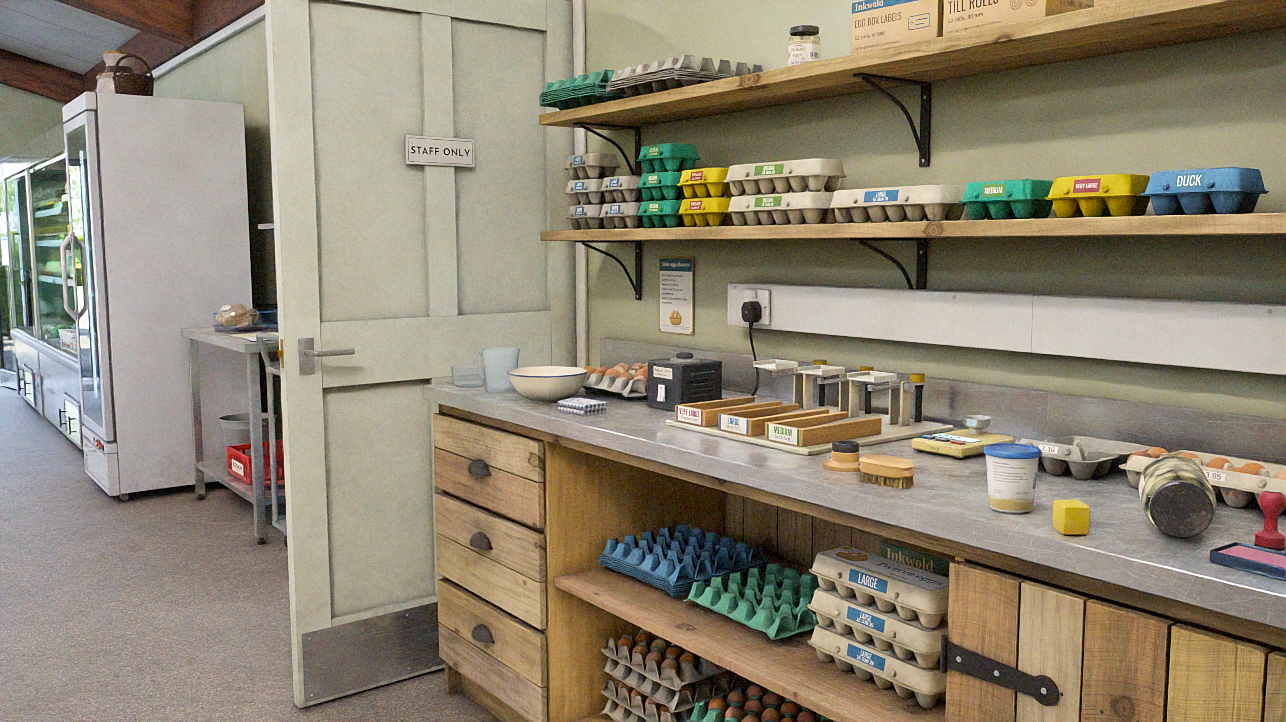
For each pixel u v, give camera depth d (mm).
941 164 2231
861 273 2429
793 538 2650
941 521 1529
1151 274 1885
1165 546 1350
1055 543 1383
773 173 2357
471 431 2748
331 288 2895
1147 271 1890
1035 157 2053
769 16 2612
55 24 8061
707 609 2307
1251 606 1190
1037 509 1539
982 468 1821
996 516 1501
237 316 5008
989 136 2133
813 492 1734
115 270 5175
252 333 4929
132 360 5256
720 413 2137
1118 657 1343
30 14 7906
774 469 1819
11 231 9569
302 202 2807
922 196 2032
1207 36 1749
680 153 2665
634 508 2665
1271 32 1700
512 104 3206
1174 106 1832
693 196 2620
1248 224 1494
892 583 1837
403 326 3021
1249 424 1749
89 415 5583
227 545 4541
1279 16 1596
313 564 2909
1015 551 1433
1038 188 1866
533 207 3283
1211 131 1785
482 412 2652
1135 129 1890
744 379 2748
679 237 2527
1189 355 1766
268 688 3072
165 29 6505
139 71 7859
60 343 7315
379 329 2975
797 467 1835
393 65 2955
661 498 2715
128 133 5159
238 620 3631
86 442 5691
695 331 2928
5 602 3823
